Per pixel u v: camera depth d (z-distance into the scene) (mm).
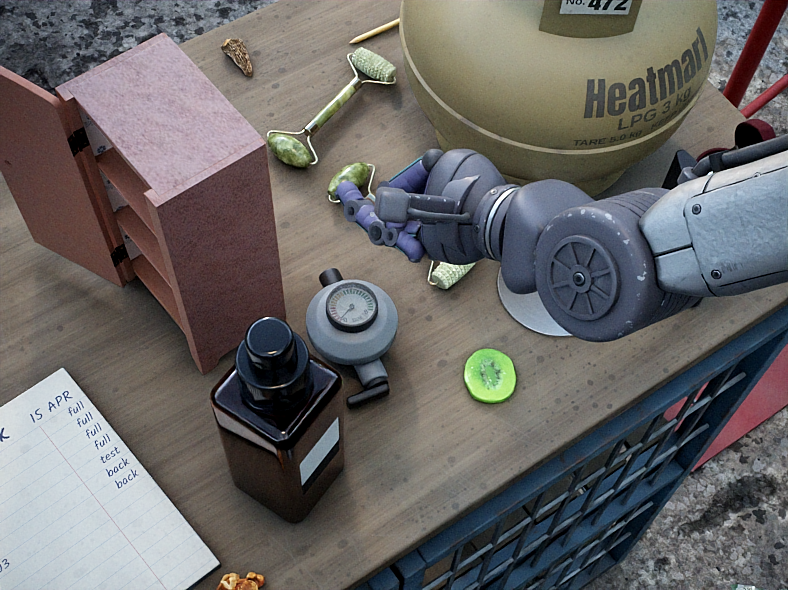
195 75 730
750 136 1006
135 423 869
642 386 920
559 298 479
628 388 918
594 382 918
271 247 813
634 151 892
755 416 1975
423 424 888
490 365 911
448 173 532
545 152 866
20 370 882
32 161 792
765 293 973
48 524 817
